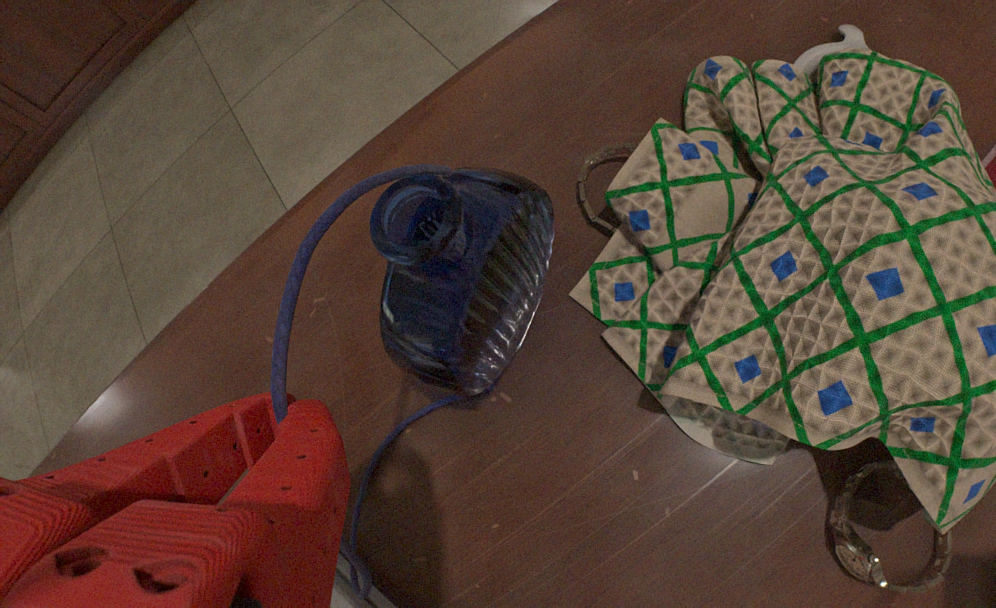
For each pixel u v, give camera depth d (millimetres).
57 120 1720
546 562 251
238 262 348
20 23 1351
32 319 1559
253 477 77
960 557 199
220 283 347
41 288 1587
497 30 1364
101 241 1547
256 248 347
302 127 1433
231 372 325
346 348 309
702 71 277
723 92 263
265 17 1642
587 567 246
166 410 331
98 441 341
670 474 249
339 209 125
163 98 1668
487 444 275
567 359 277
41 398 1443
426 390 291
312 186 1361
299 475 78
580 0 342
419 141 338
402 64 1408
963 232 155
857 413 162
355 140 1369
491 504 266
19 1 1295
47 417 1413
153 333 1371
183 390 331
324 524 74
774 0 308
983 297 148
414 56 1406
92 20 1543
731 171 253
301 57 1524
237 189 1431
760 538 230
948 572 199
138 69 1783
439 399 288
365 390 299
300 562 61
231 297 341
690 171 250
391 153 341
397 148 341
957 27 271
